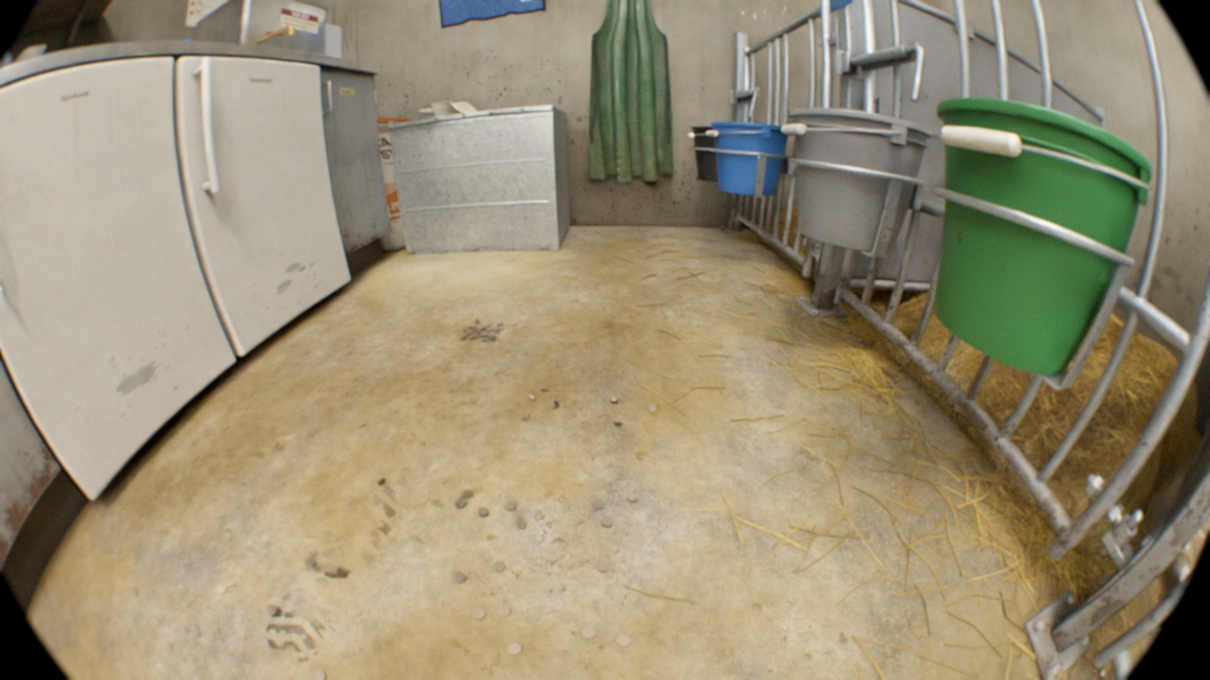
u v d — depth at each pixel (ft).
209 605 0.759
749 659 0.875
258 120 2.264
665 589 1.184
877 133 1.457
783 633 0.945
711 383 2.397
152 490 1.175
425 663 0.857
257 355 2.695
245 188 2.312
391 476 1.676
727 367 2.557
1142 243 1.481
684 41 4.993
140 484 1.170
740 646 0.929
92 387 0.976
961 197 0.781
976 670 0.484
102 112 0.762
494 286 4.025
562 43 5.107
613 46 4.888
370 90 4.022
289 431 1.889
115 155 0.999
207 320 2.046
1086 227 0.448
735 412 2.125
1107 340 1.402
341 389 2.323
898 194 1.574
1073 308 0.553
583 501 1.597
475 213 5.029
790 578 1.156
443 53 5.173
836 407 2.090
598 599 1.156
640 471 1.756
